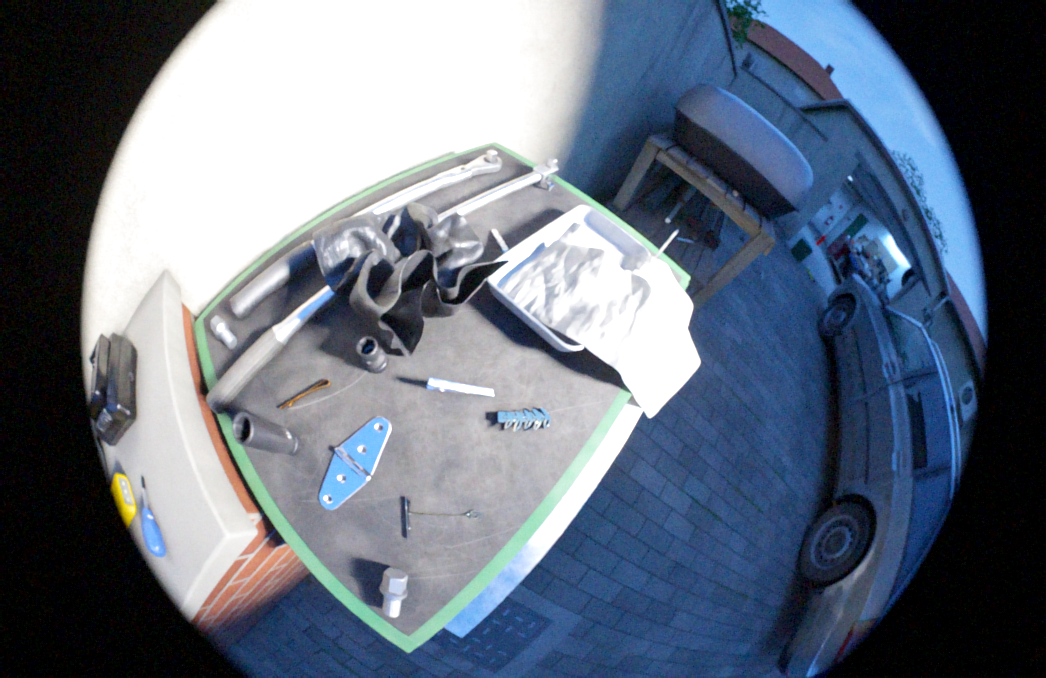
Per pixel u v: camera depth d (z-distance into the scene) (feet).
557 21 1.217
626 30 1.675
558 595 2.312
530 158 2.572
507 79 1.496
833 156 6.199
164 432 0.228
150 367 0.259
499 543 0.613
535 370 0.894
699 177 3.200
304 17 0.291
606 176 4.891
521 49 1.311
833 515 2.663
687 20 1.937
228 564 0.217
